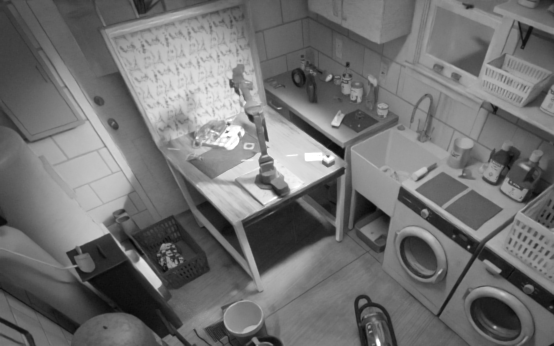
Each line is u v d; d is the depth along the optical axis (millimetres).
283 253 2989
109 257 1839
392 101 2553
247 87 1873
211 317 2629
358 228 3101
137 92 2074
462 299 2290
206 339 2528
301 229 3149
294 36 2750
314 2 2223
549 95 1611
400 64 2319
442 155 2388
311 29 2770
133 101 2335
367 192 2568
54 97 1989
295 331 2582
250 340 2325
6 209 1782
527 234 1640
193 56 2173
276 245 3037
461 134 2266
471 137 2221
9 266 1588
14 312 1701
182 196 3097
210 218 3194
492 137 2111
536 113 1664
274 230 3133
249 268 2489
